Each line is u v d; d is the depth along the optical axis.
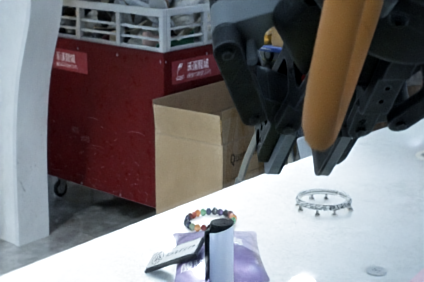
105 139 4.230
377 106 0.380
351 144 0.427
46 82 3.908
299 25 0.340
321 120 0.163
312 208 1.100
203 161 3.662
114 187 4.233
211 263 0.587
